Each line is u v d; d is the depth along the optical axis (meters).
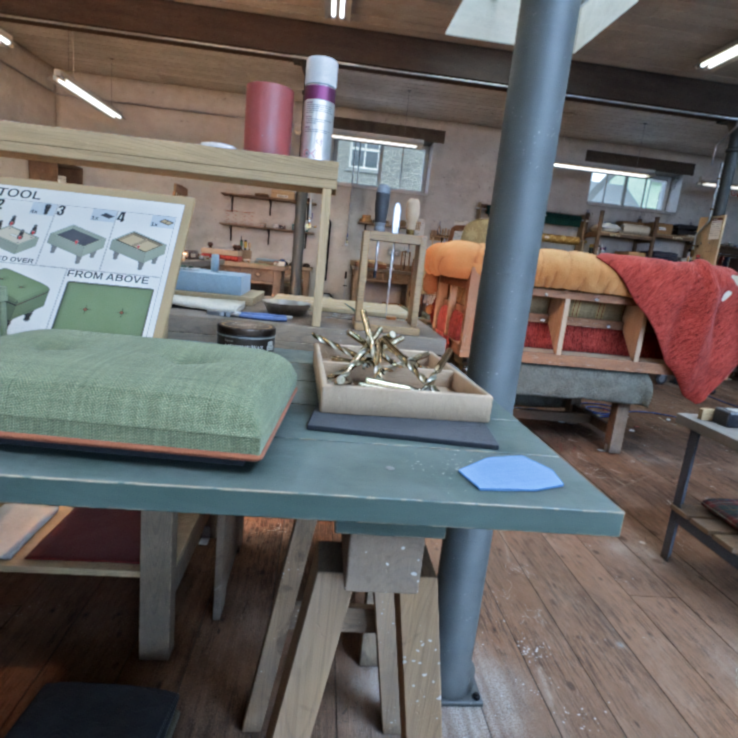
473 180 7.593
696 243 5.627
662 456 3.222
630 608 1.664
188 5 4.570
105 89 6.973
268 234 7.526
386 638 1.079
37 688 1.154
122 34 4.682
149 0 4.539
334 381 0.762
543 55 0.955
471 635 1.216
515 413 3.393
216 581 1.397
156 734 1.002
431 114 7.155
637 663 1.424
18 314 0.821
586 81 4.960
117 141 1.008
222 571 1.395
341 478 0.465
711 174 7.844
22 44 6.069
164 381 0.461
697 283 2.826
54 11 4.501
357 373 0.779
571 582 1.774
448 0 4.052
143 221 0.927
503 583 1.727
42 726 0.990
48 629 1.325
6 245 0.871
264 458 0.492
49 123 6.845
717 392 5.556
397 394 0.637
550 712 1.234
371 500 0.435
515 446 0.602
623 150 7.669
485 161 7.550
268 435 0.487
